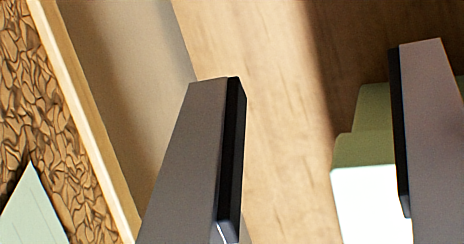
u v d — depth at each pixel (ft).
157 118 1.305
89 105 1.020
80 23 1.143
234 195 0.575
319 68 1.351
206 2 1.333
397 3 1.288
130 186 1.203
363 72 1.342
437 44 0.600
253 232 1.499
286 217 1.475
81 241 0.993
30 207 0.908
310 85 1.365
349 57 1.335
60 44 0.982
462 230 0.501
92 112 1.024
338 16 1.310
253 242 1.510
